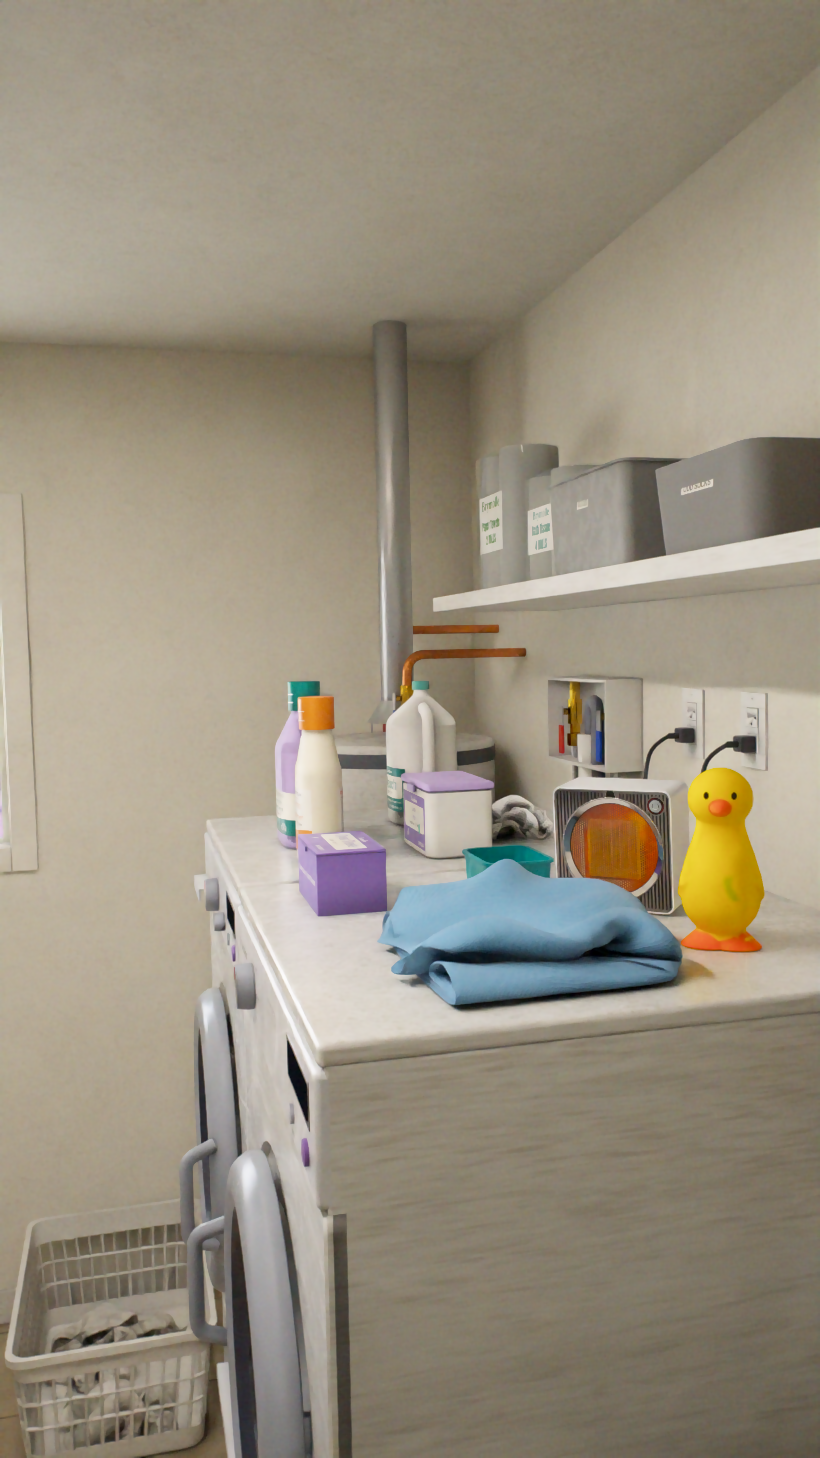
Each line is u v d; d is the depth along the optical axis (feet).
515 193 6.294
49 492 9.206
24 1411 7.625
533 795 8.817
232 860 6.032
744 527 4.266
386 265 7.424
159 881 9.607
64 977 9.462
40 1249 9.344
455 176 6.051
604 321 7.227
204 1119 7.158
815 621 5.141
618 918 3.749
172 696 9.542
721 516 4.409
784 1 4.477
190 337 9.022
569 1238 3.414
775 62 4.943
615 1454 3.495
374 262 7.362
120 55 4.771
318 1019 3.406
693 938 4.124
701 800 4.062
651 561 4.660
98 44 4.683
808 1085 3.587
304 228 6.748
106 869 9.493
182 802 9.615
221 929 6.088
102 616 9.364
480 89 5.118
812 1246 3.626
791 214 5.213
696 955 4.018
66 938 9.447
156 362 9.350
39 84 5.001
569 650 7.993
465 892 4.336
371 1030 3.298
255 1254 3.946
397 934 4.168
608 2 4.453
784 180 5.258
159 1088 9.711
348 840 5.003
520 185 6.186
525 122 5.448
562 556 5.936
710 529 4.501
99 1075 9.581
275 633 9.723
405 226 6.748
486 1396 3.378
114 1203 9.676
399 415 8.719
